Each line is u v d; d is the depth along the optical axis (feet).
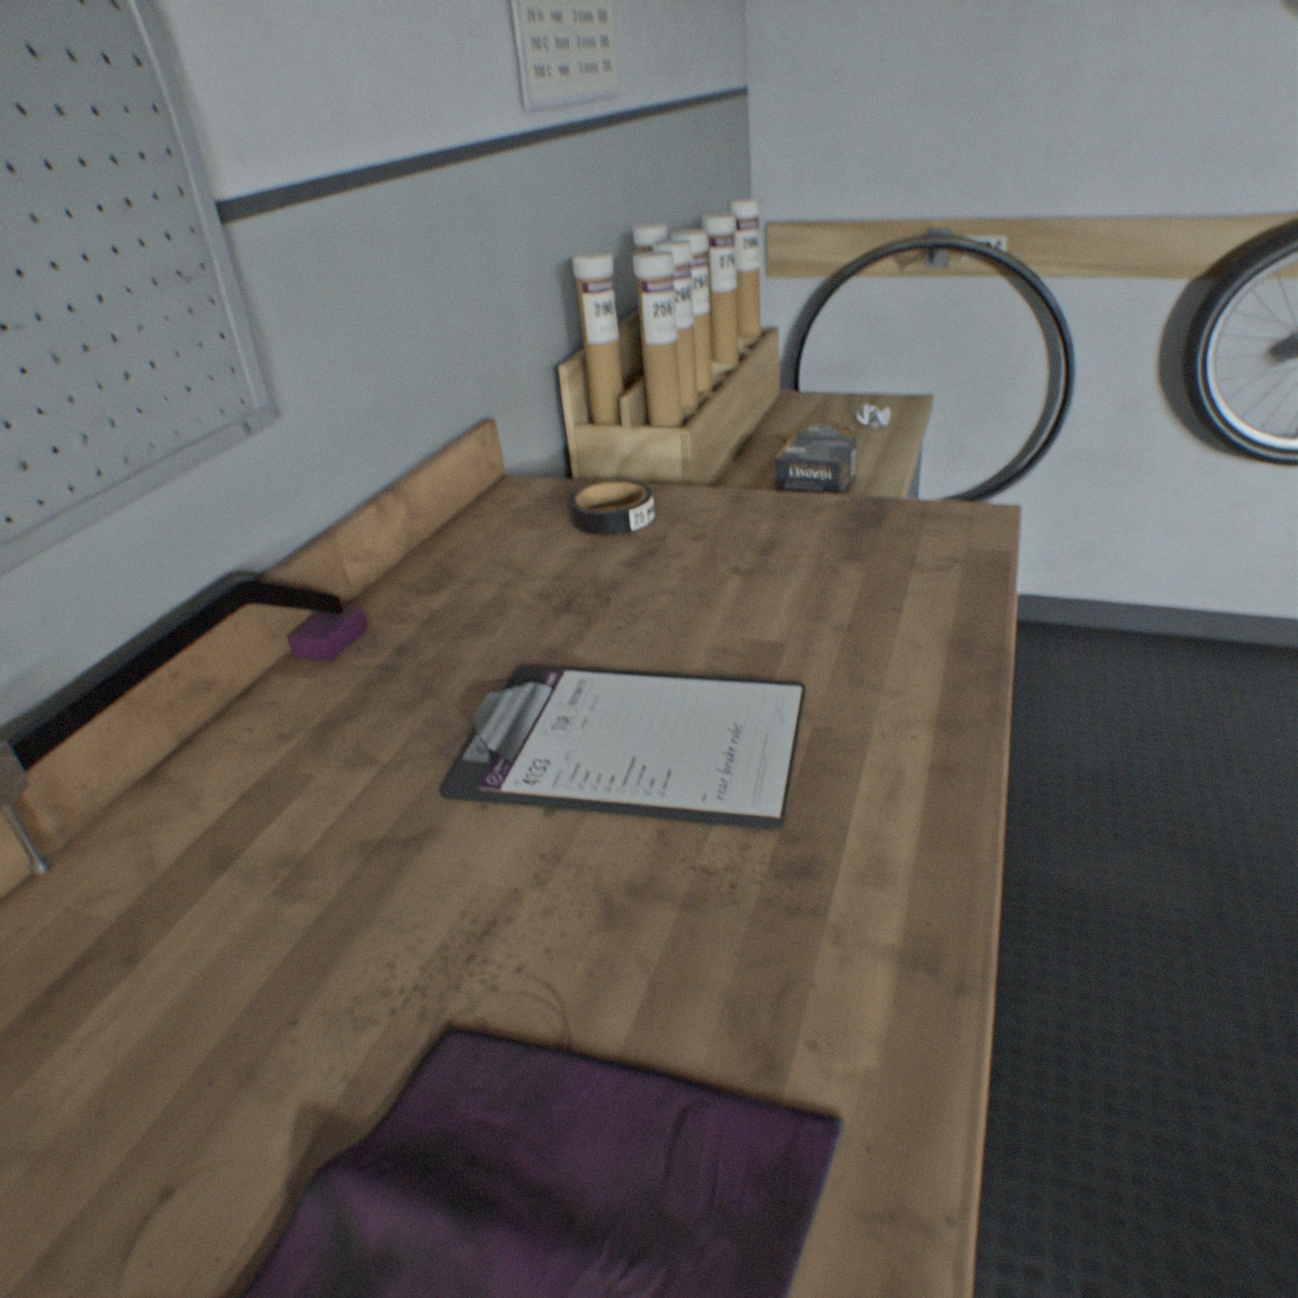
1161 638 7.759
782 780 2.090
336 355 2.907
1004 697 2.312
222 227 2.418
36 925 1.900
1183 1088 4.480
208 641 2.454
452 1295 1.244
